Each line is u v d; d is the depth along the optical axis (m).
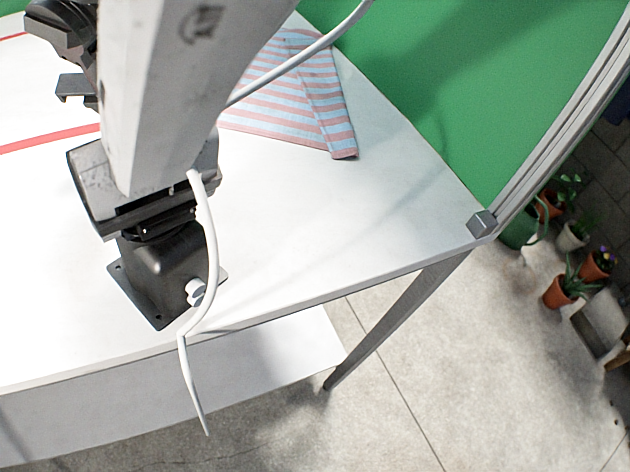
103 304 0.319
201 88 0.127
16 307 0.294
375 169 0.506
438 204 0.491
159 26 0.081
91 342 0.295
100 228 0.211
